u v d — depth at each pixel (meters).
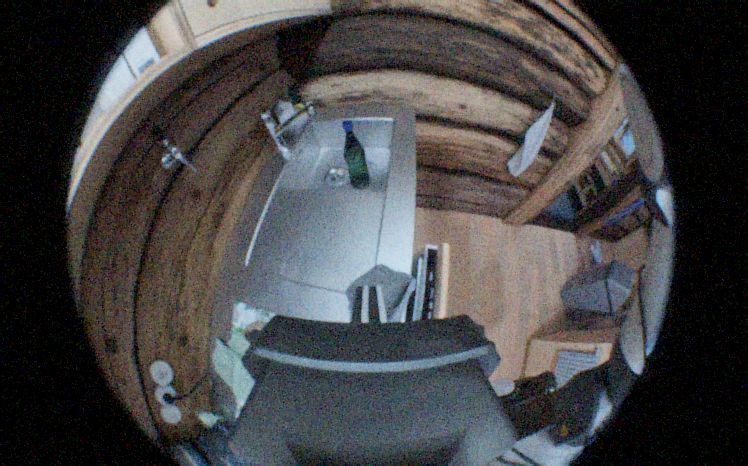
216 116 0.321
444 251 0.467
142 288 0.147
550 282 1.051
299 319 0.066
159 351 0.140
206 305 0.372
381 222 0.461
